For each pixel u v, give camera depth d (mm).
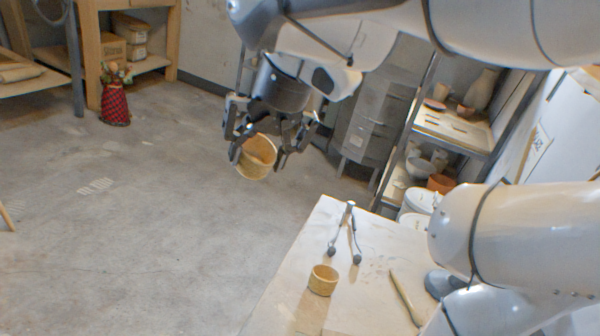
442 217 495
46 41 3511
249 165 686
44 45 3504
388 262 1120
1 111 2954
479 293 601
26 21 3324
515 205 451
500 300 579
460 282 1047
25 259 2028
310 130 661
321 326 870
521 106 1885
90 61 3134
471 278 492
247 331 805
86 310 1902
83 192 2537
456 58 2582
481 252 473
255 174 702
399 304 996
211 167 3189
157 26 4111
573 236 395
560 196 424
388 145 3348
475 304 585
